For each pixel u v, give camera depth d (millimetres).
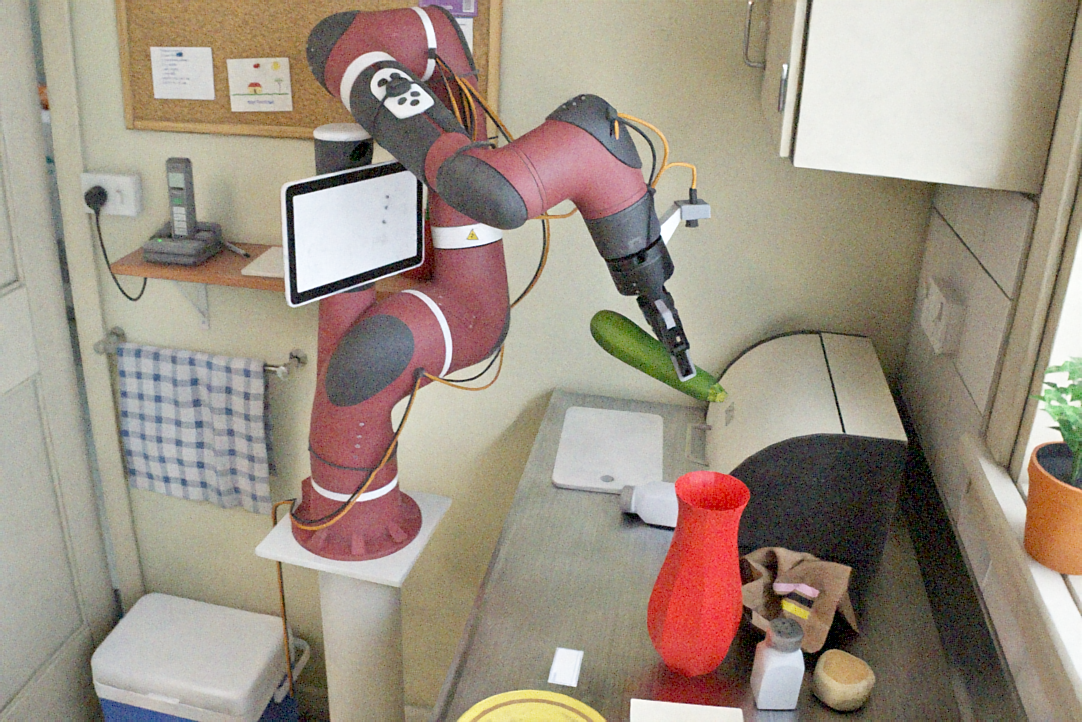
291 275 1233
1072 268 933
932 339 1321
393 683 1590
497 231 1425
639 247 1094
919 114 1032
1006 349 1107
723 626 1031
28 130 1703
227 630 1941
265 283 1588
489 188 1015
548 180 1027
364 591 1483
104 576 2113
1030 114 1008
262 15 1590
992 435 1084
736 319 1648
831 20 1014
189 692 1789
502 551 1289
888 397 1351
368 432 1361
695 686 1064
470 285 1401
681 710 1027
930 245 1499
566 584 1232
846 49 1022
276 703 1924
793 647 1001
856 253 1566
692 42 1491
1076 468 861
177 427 1865
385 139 1130
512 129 1597
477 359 1424
